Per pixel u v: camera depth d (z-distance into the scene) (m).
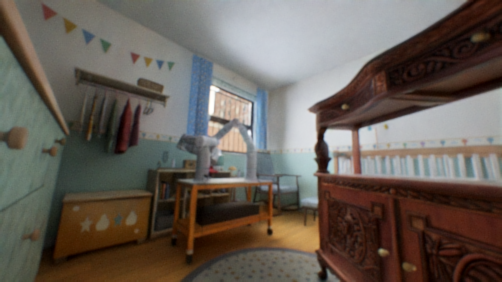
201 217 1.423
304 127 3.018
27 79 0.307
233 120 2.075
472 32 0.484
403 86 0.635
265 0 1.702
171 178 2.120
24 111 0.321
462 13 0.480
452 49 0.527
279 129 3.406
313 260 1.337
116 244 1.497
